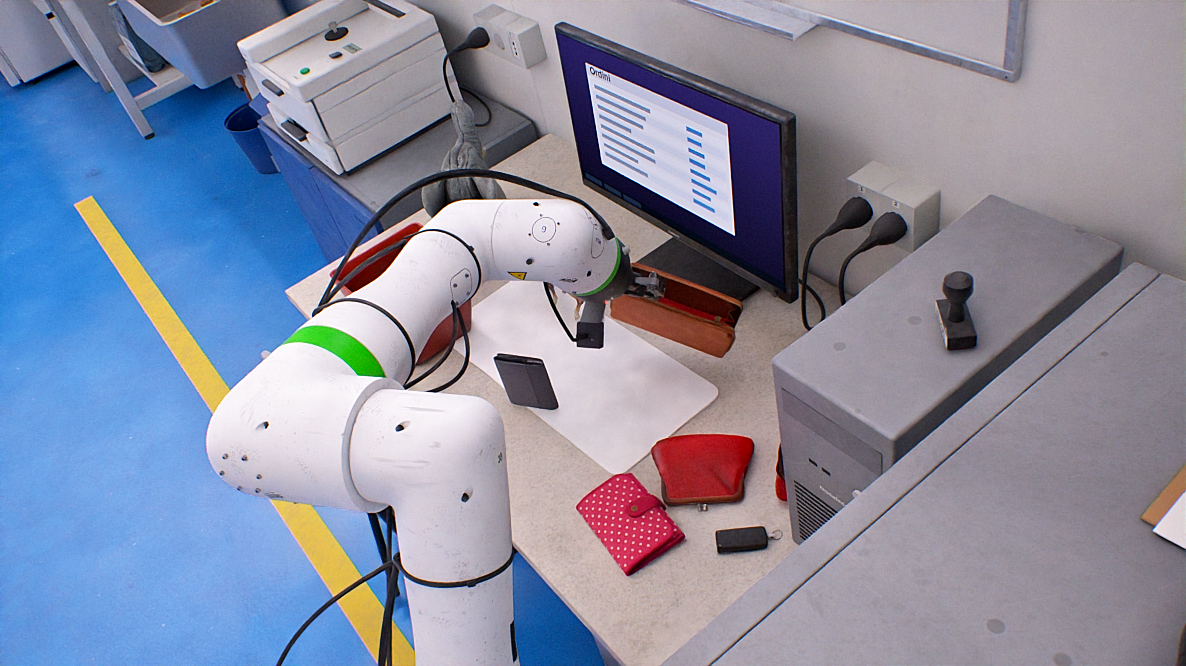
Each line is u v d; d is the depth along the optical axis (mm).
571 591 1326
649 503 1371
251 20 3117
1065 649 547
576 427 1536
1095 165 1109
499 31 2034
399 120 2269
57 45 5182
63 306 3552
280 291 3311
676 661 593
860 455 1013
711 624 606
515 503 1458
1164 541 579
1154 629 544
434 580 842
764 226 1424
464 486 818
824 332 1070
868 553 617
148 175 4159
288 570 2423
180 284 3484
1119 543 584
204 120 4432
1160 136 1026
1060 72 1079
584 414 1553
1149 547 579
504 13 2062
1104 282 1074
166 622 2392
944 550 606
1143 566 571
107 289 3569
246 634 2311
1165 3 946
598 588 1319
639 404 1541
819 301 1614
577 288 1249
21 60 5117
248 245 3571
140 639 2373
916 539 616
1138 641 541
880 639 574
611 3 1731
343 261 1064
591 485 1450
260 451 861
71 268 3737
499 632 878
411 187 1107
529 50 2011
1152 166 1053
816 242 1364
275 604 2356
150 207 3949
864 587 600
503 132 2246
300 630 941
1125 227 1124
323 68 2119
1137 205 1095
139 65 4603
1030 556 591
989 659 552
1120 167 1085
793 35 1306
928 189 1330
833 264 1627
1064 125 1113
